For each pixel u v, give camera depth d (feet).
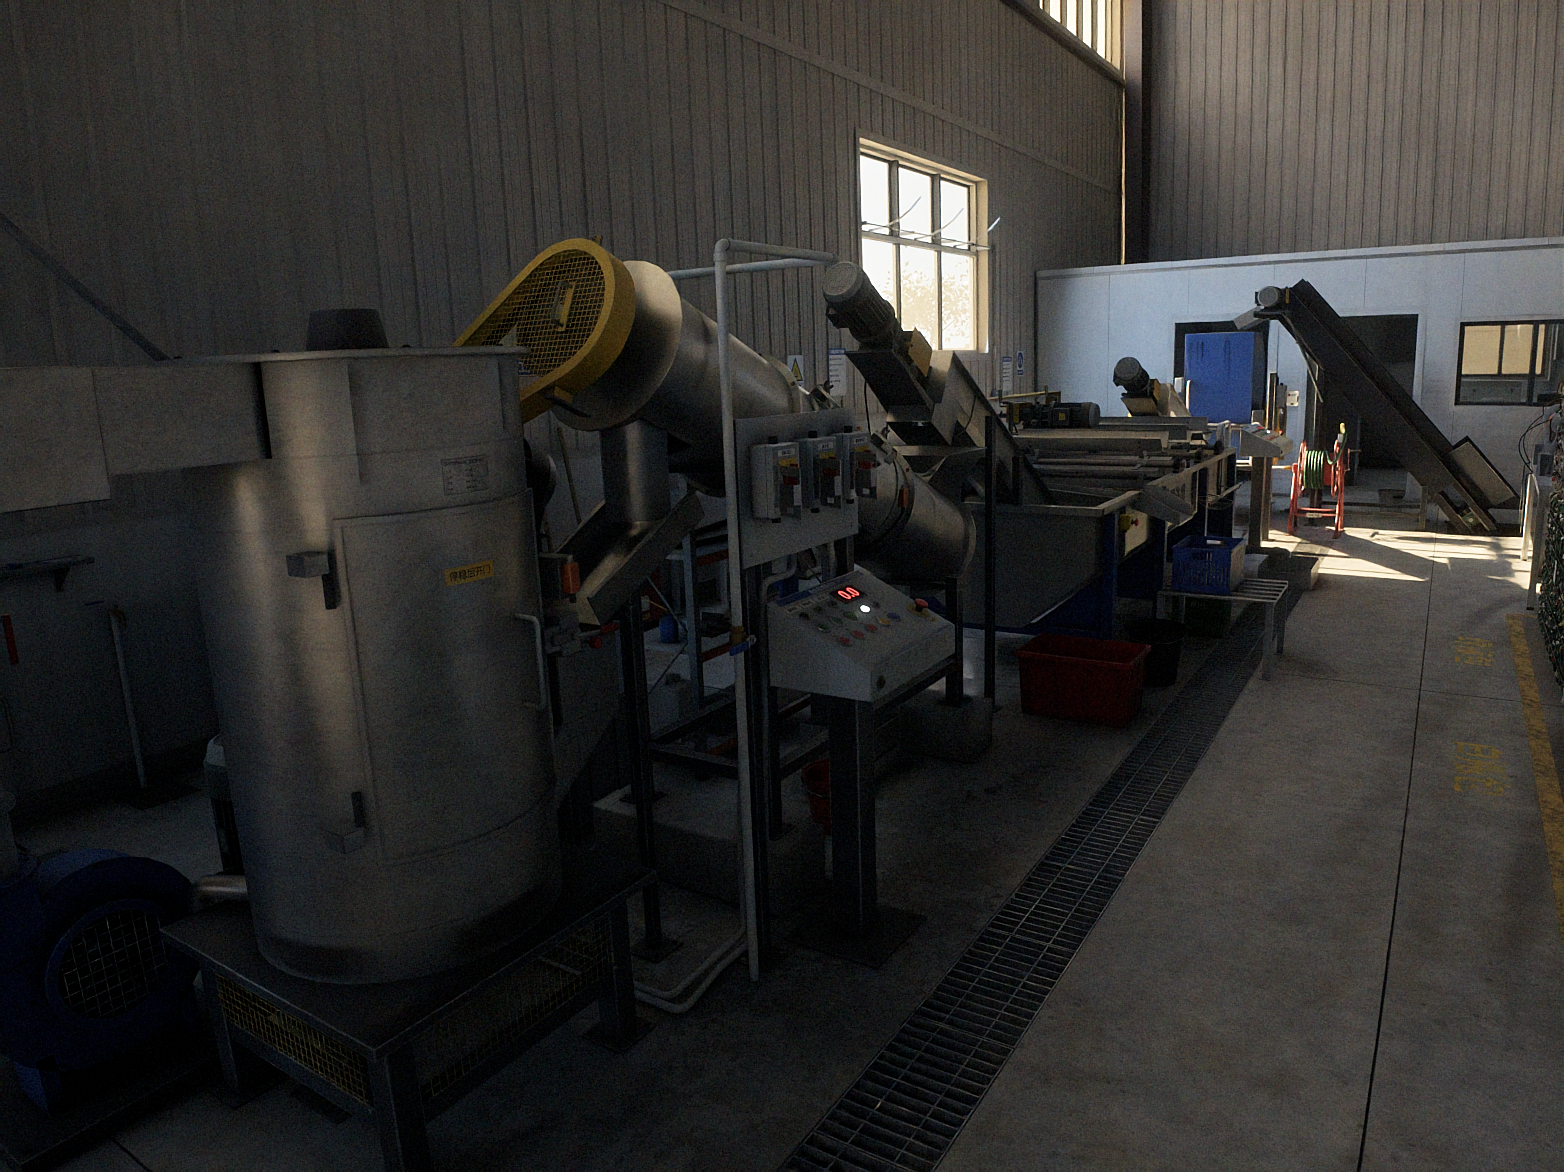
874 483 9.467
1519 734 14.478
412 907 6.992
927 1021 8.758
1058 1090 7.829
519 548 7.375
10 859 7.308
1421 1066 7.828
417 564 6.631
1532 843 11.273
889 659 8.868
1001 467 17.053
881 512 12.816
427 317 18.085
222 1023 7.914
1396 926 9.805
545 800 7.765
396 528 6.523
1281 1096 7.614
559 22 20.029
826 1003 9.069
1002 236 39.738
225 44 14.653
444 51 17.858
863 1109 7.753
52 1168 7.235
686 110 23.476
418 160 17.630
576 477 21.452
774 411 10.590
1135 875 11.080
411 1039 6.549
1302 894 10.502
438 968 7.143
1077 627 17.653
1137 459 21.448
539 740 7.710
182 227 14.412
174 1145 7.483
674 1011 8.926
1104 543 17.034
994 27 37.660
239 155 15.002
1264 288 29.620
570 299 8.849
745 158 25.511
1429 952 9.339
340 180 16.429
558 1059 8.426
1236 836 11.857
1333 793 12.871
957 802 13.140
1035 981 9.359
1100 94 48.699
